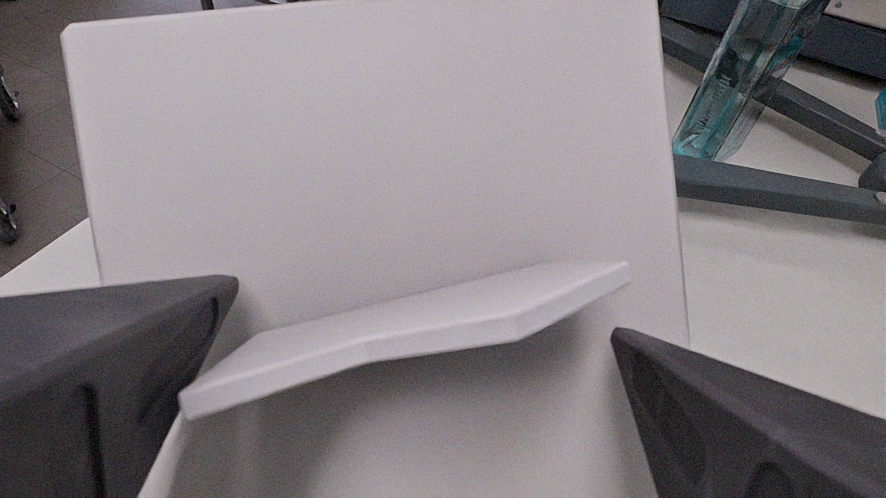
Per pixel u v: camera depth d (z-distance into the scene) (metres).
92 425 0.053
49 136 1.773
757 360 0.330
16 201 1.569
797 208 0.390
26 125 1.802
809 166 0.471
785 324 0.351
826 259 0.394
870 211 0.384
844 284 0.379
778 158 0.475
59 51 2.121
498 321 0.069
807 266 0.388
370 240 0.101
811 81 0.576
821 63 0.606
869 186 0.414
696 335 0.339
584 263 0.092
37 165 1.677
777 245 0.400
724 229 0.407
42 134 1.777
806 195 0.383
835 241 0.408
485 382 0.105
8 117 1.770
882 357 0.339
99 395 0.052
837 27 0.545
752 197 0.387
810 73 0.588
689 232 0.402
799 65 0.598
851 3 0.527
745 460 0.058
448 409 0.105
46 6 2.356
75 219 1.540
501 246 0.104
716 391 0.066
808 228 0.416
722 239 0.400
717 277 0.374
